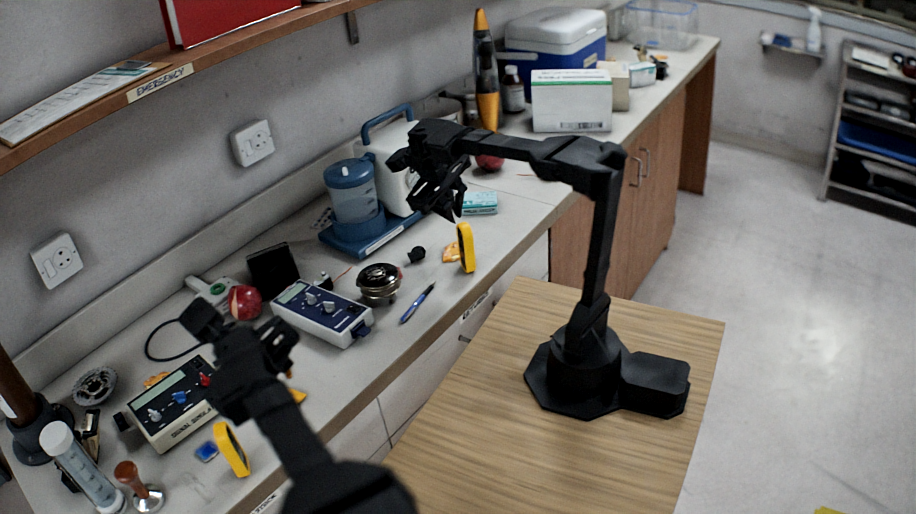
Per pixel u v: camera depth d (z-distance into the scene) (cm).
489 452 92.9
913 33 231.7
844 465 154.1
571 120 174.5
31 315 100.9
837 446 161.3
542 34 185.1
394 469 91.8
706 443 176.8
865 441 159.0
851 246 250.1
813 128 305.6
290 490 41.2
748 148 342.1
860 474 148.8
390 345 108.6
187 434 92.1
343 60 155.0
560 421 96.4
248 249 141.4
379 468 42.4
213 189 133.4
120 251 116.7
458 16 188.7
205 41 100.5
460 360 111.6
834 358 194.6
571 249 162.8
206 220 134.0
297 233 145.0
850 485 146.8
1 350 81.6
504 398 102.4
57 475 84.4
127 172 113.5
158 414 90.2
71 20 92.5
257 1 106.4
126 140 111.2
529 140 88.5
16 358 97.7
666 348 106.9
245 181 140.5
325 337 110.0
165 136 118.9
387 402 110.1
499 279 132.7
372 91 167.4
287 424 49.0
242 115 134.3
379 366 104.3
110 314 115.7
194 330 68.7
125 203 115.0
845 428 166.4
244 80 131.7
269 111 140.4
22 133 73.3
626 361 104.6
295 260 135.2
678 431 90.4
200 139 126.6
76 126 76.5
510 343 113.9
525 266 141.7
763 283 239.0
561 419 96.7
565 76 173.1
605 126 173.8
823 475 153.7
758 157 335.1
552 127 176.9
